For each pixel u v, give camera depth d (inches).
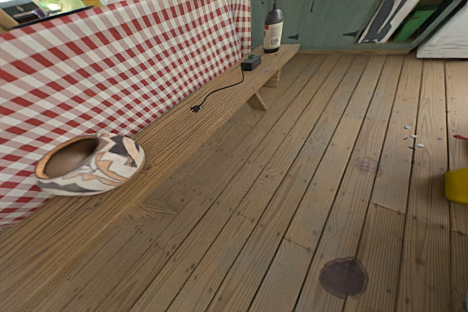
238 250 23.07
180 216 28.10
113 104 18.68
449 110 32.42
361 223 22.47
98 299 22.30
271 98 47.00
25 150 14.39
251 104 43.61
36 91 13.39
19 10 90.84
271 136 36.85
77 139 13.05
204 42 25.07
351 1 42.59
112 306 21.49
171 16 19.12
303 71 54.05
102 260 25.64
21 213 15.46
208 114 20.17
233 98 21.60
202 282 21.40
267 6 51.74
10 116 12.86
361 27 46.66
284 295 19.13
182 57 23.30
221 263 22.42
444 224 20.73
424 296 17.11
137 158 13.32
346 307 17.60
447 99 34.41
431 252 19.24
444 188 23.43
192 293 20.84
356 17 45.11
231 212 26.92
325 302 18.13
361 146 30.68
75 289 23.63
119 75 17.86
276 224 24.42
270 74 25.36
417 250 19.58
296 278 19.93
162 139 18.66
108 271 24.42
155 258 24.40
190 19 21.38
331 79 47.75
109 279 23.68
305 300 18.53
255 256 22.23
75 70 14.71
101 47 15.36
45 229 13.36
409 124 31.98
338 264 20.03
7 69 11.60
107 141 12.13
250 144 36.38
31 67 12.47
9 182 14.05
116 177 11.81
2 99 12.14
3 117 12.60
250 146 35.98
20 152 14.19
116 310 21.13
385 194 24.36
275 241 22.96
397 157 27.89
